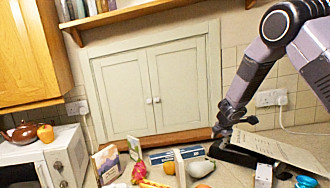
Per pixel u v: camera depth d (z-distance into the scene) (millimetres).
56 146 872
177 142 1126
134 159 1110
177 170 806
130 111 1211
